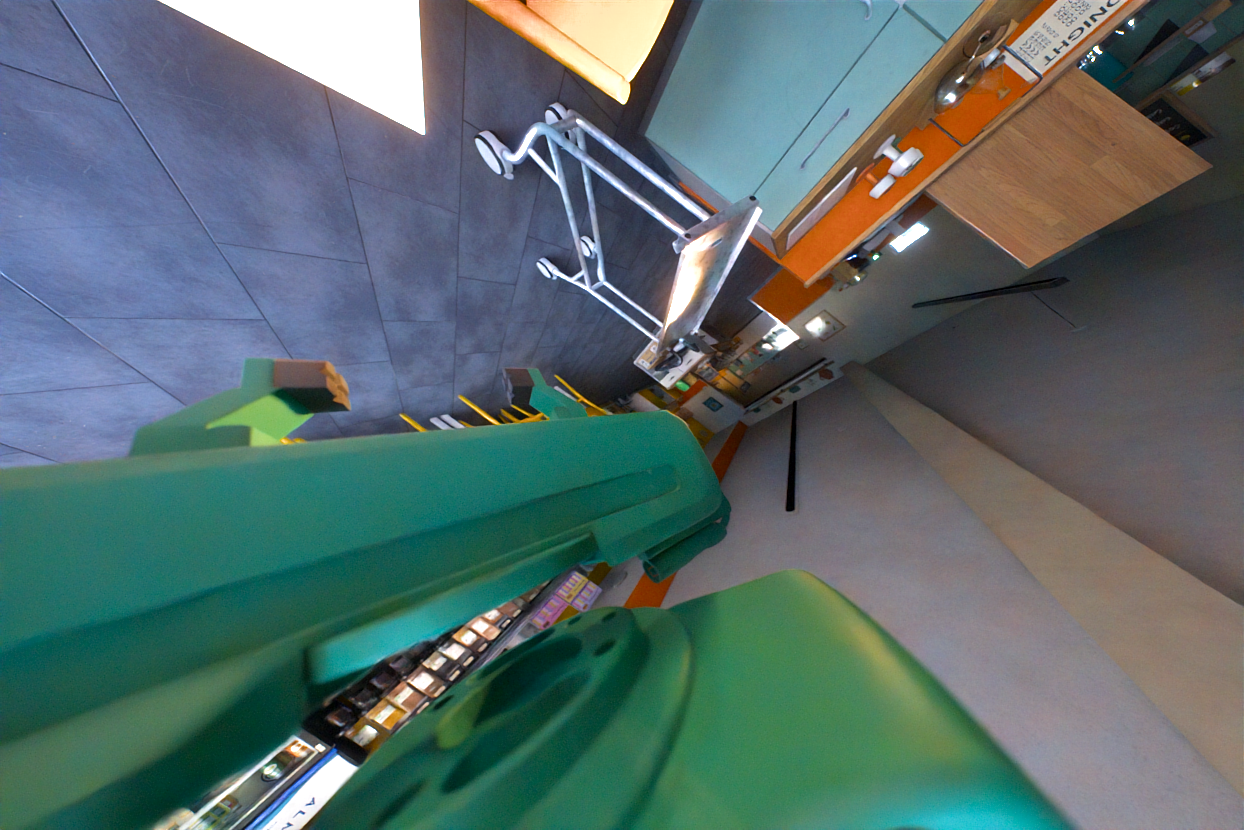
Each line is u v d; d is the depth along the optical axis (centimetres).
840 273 340.5
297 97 56.7
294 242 74.3
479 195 92.8
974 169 106.8
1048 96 92.4
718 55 85.5
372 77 26.2
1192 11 168.2
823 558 178.7
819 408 453.8
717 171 102.0
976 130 96.1
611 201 129.9
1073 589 82.4
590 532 7.8
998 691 87.2
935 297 415.1
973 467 141.7
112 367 72.3
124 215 55.6
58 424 74.9
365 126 65.4
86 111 45.8
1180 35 177.8
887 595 133.6
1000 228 111.8
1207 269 178.4
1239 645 59.6
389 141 69.8
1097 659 80.6
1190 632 64.5
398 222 85.0
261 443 6.3
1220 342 134.4
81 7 40.0
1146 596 72.9
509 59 71.0
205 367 84.9
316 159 64.9
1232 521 86.1
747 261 337.0
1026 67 80.5
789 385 592.7
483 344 157.6
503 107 78.1
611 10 34.8
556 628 8.6
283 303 83.8
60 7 39.3
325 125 61.7
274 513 5.0
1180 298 172.5
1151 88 204.2
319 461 5.8
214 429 5.8
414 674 178.6
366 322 104.6
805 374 564.5
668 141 102.6
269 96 54.7
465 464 7.2
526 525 7.2
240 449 5.4
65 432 77.1
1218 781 58.3
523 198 102.9
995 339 276.6
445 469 6.9
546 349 207.6
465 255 107.1
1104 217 100.1
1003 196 107.3
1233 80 179.8
